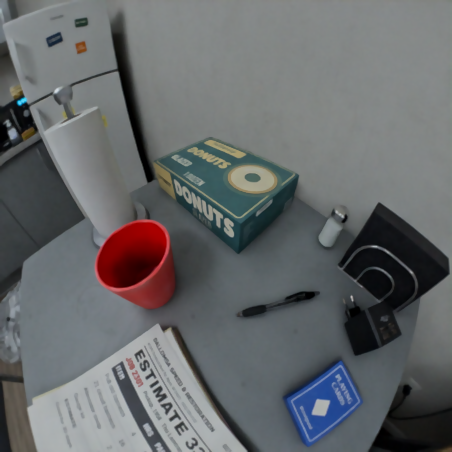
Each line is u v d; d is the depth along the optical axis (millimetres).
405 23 92
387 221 191
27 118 663
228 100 455
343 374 167
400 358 173
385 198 259
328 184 352
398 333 149
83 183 235
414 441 149
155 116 906
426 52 94
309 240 337
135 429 135
